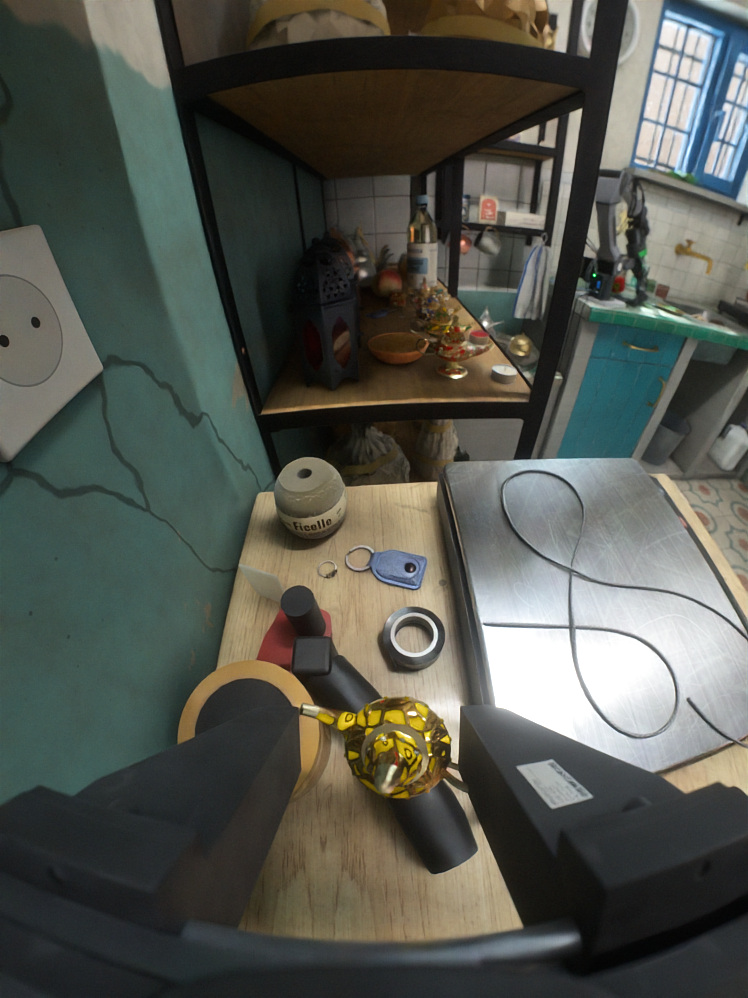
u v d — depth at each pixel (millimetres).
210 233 266
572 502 317
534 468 348
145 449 209
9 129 69
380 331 638
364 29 176
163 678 205
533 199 1038
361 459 643
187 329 256
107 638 159
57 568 130
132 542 192
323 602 319
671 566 258
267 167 417
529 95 202
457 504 322
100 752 133
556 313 338
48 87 77
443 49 156
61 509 135
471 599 261
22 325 97
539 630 233
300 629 270
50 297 109
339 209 1088
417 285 780
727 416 1226
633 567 262
